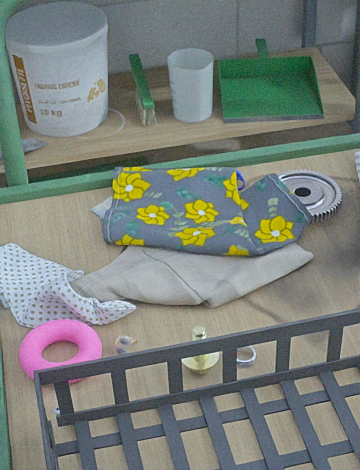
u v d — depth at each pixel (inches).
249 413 28.42
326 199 36.55
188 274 33.26
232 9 93.88
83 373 27.18
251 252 33.65
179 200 36.70
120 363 27.27
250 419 28.24
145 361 27.46
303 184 37.12
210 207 36.53
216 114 85.50
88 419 28.51
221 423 28.14
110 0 90.21
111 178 38.74
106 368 27.27
